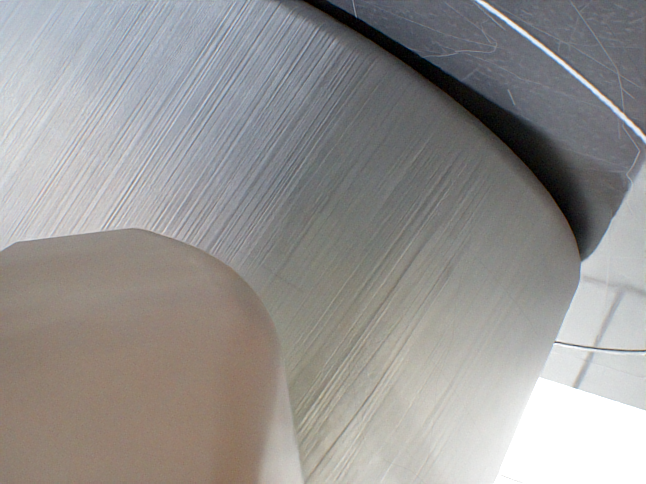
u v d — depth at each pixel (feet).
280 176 0.674
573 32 0.609
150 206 0.660
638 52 0.597
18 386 0.233
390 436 0.696
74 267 0.334
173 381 0.226
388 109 0.704
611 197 0.767
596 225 0.820
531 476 1.717
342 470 0.668
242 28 0.695
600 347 1.063
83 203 0.661
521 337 0.786
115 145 0.672
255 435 0.211
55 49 0.699
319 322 0.659
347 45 0.704
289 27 0.699
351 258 0.675
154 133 0.674
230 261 0.654
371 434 0.681
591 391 1.210
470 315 0.735
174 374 0.229
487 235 0.740
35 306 0.286
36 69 0.696
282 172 0.675
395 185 0.697
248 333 0.252
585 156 0.731
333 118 0.690
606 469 1.664
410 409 0.706
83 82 0.688
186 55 0.689
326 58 0.699
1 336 0.263
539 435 1.741
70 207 0.661
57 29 0.705
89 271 0.324
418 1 0.658
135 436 0.208
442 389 0.726
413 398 0.707
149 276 0.305
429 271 0.708
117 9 0.702
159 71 0.686
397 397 0.695
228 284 0.290
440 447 0.735
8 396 0.229
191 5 0.699
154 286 0.291
